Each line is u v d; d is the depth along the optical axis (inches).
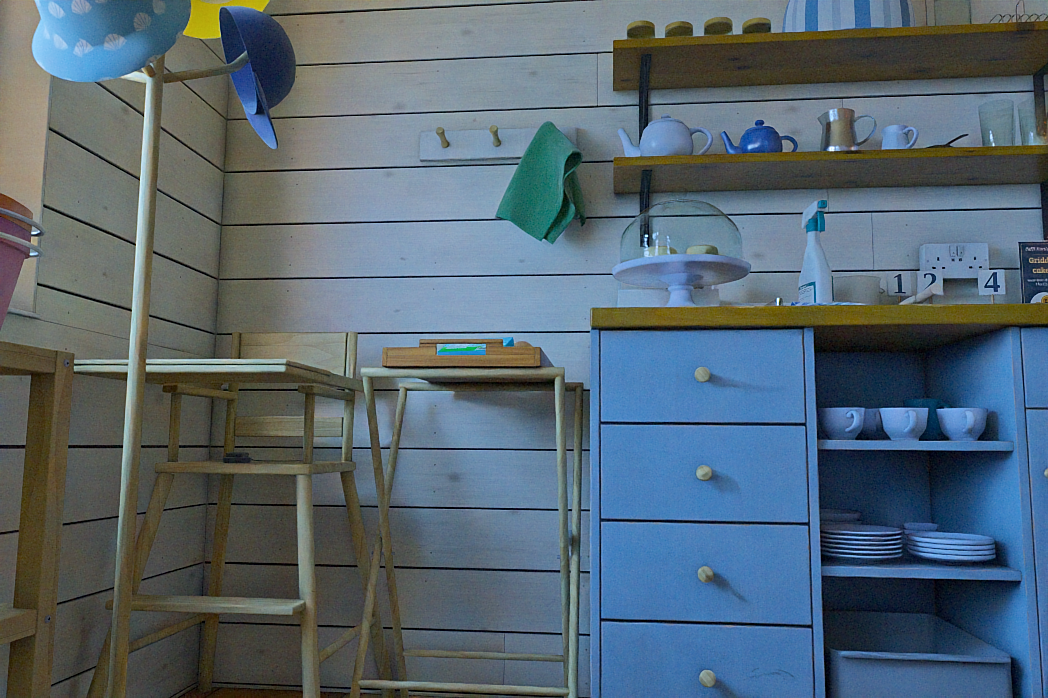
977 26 73.11
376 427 67.40
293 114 89.61
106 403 68.66
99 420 67.71
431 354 64.70
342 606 82.88
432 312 85.39
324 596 83.19
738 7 85.63
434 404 84.24
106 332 68.69
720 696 61.18
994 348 64.51
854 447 62.65
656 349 64.65
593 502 63.84
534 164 82.17
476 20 88.60
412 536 82.93
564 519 68.53
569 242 84.67
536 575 81.17
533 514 81.88
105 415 68.52
